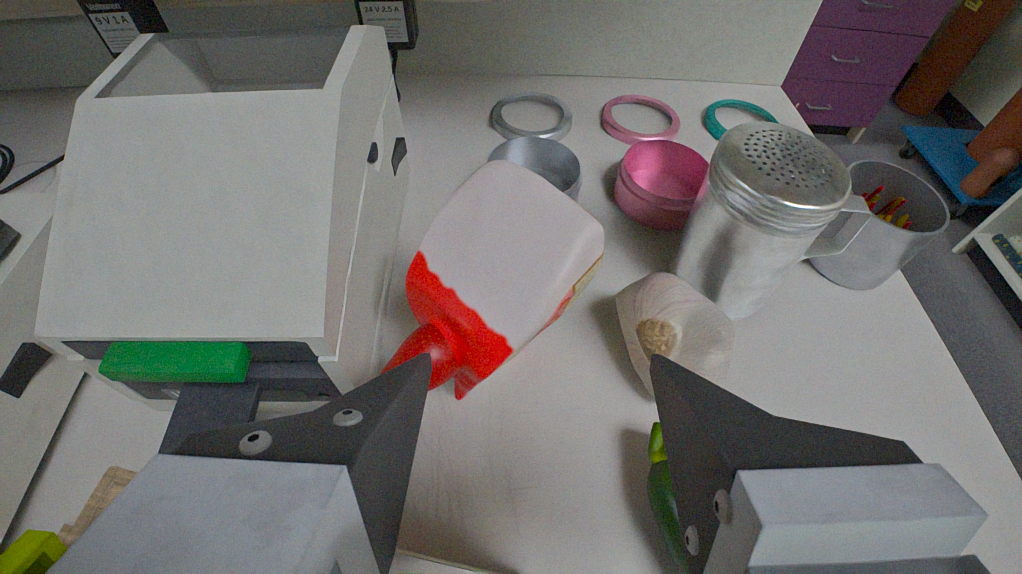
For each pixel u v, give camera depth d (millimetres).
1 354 184
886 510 65
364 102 218
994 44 1773
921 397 252
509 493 217
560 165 340
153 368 159
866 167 288
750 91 438
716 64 427
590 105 407
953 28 1747
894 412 246
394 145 284
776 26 396
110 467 211
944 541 65
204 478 73
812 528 64
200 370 159
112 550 60
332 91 185
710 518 85
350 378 197
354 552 78
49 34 367
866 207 231
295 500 69
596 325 274
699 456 92
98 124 177
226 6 337
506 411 241
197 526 65
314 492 71
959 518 63
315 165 179
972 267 1477
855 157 1806
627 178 310
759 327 277
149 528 64
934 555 67
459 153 361
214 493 70
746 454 80
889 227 250
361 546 82
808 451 80
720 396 104
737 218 220
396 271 291
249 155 178
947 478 69
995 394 1194
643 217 316
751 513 68
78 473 209
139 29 318
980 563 65
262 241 172
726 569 76
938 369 263
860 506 66
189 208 173
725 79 440
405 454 111
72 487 205
